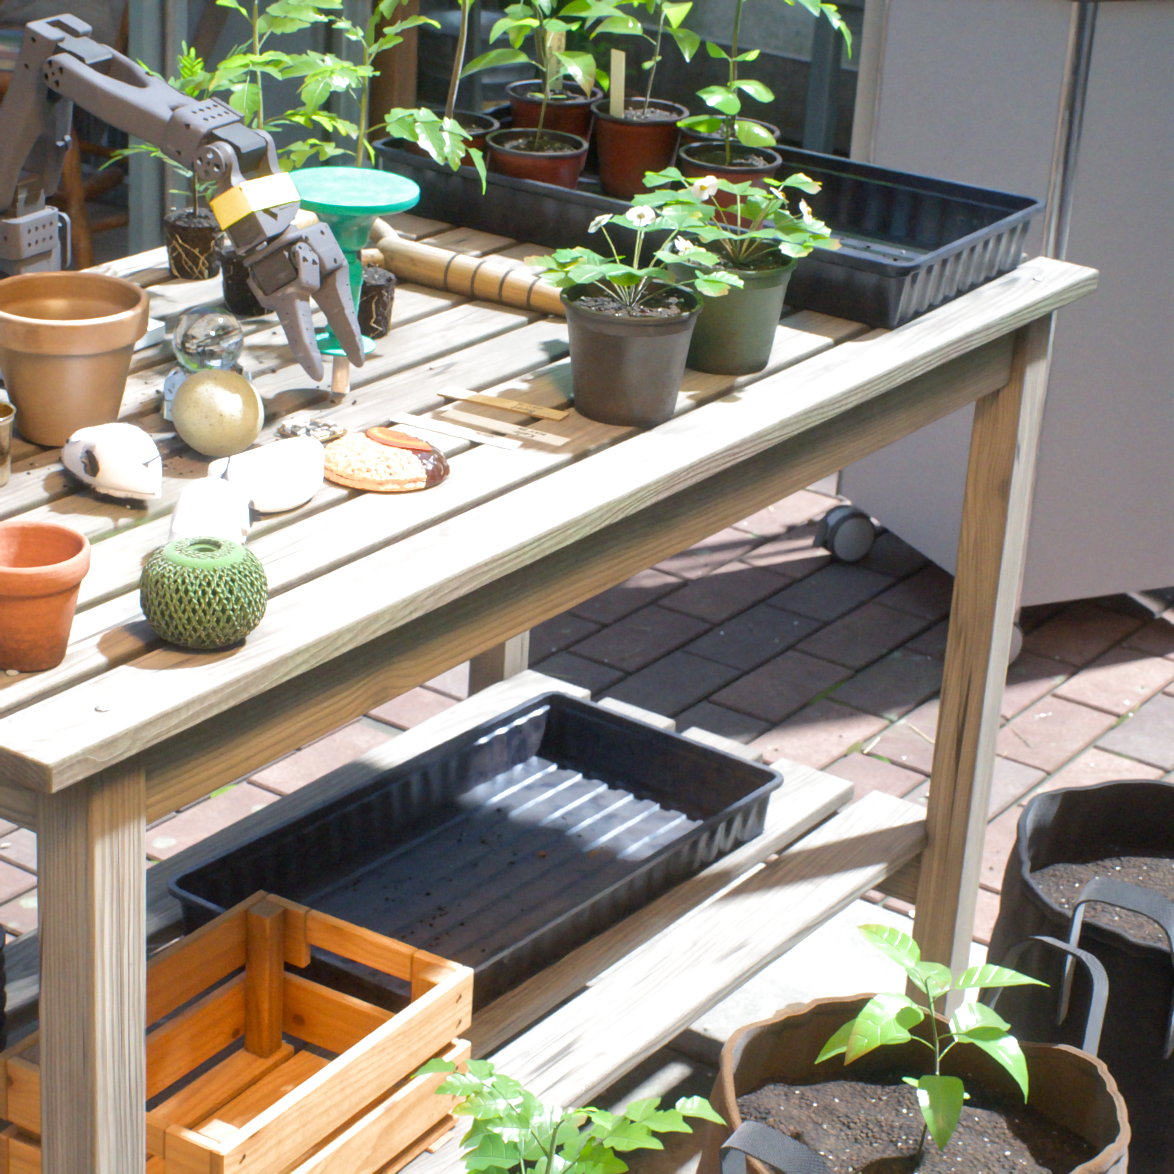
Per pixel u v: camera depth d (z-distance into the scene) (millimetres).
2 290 1962
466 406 2091
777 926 2510
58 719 1573
